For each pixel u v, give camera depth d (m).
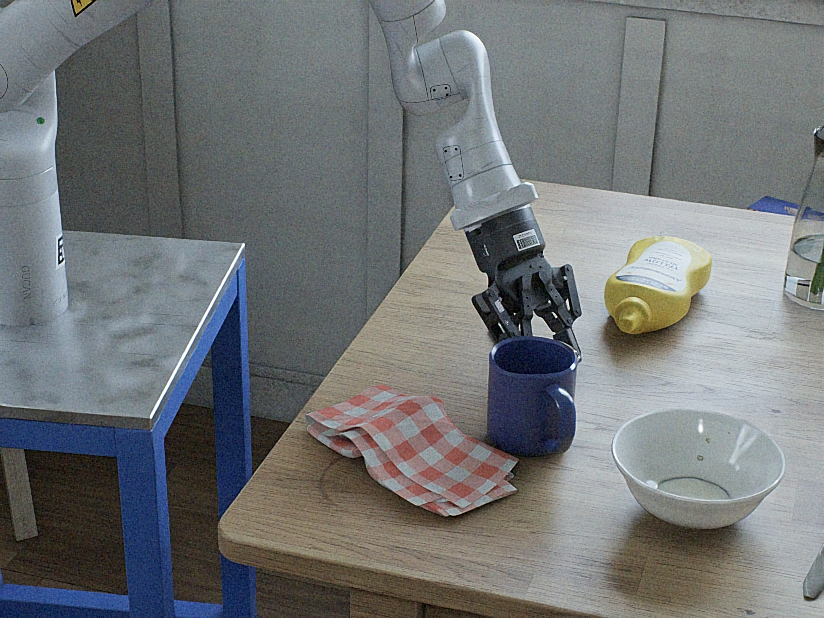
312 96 2.649
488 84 1.610
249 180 2.760
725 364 1.648
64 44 1.513
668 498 1.317
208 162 2.769
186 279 1.780
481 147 1.590
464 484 1.417
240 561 1.355
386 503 1.403
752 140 2.448
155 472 1.540
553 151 2.559
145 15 2.667
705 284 1.780
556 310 1.617
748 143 2.452
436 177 2.645
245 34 2.636
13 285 1.647
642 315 1.670
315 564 1.330
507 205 1.544
